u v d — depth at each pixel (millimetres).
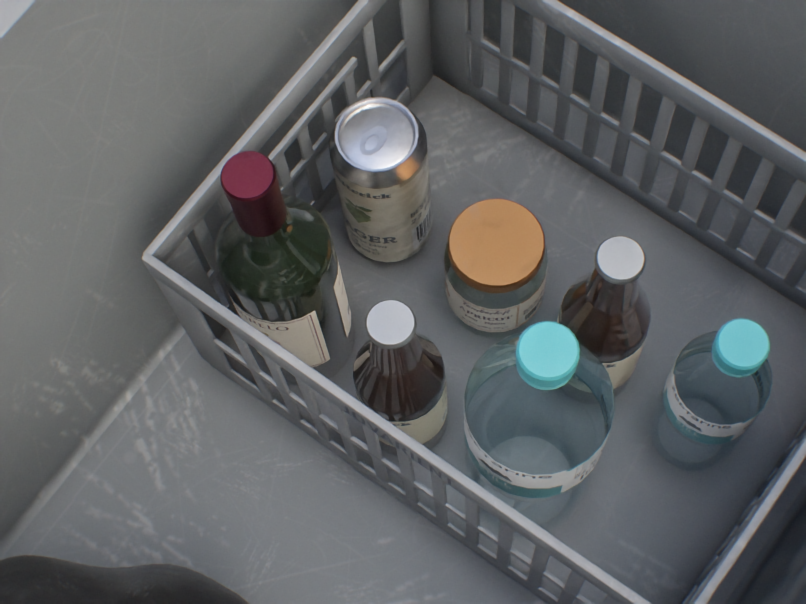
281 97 938
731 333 868
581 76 1147
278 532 1067
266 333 978
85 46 837
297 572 1057
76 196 913
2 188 844
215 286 1130
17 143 833
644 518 1052
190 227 932
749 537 834
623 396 1082
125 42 867
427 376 937
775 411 1073
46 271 930
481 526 953
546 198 1136
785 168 932
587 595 1035
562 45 1130
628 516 1053
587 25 946
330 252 920
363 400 961
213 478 1083
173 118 958
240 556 1063
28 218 882
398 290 1117
